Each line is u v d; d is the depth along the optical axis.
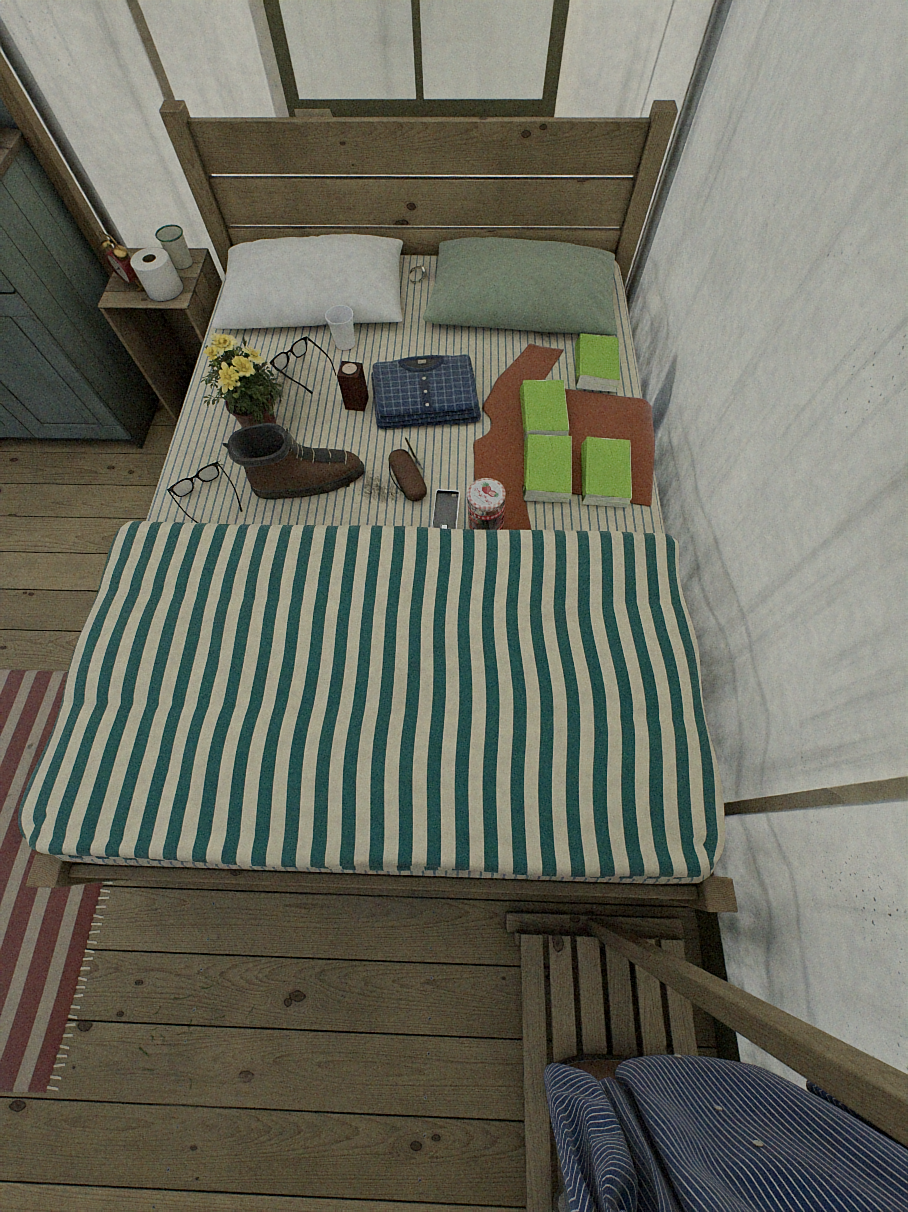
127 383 1.980
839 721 0.888
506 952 1.367
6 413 1.906
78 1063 1.283
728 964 1.226
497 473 1.351
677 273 1.619
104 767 0.944
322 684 1.011
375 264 1.545
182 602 1.088
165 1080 1.267
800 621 1.013
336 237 1.574
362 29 1.394
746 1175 0.547
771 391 1.100
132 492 1.996
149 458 2.064
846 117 0.910
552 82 1.458
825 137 0.959
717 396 1.335
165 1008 1.327
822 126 0.968
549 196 1.592
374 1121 1.231
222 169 1.554
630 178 1.552
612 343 1.490
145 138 1.606
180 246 1.671
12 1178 1.198
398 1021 1.310
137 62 1.449
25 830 0.920
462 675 1.012
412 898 1.421
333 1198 1.180
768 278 1.122
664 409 1.699
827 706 0.925
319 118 1.446
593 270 1.522
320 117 1.448
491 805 0.915
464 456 1.383
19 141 1.469
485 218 1.654
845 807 0.869
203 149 1.510
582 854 0.894
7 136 1.466
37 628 1.767
